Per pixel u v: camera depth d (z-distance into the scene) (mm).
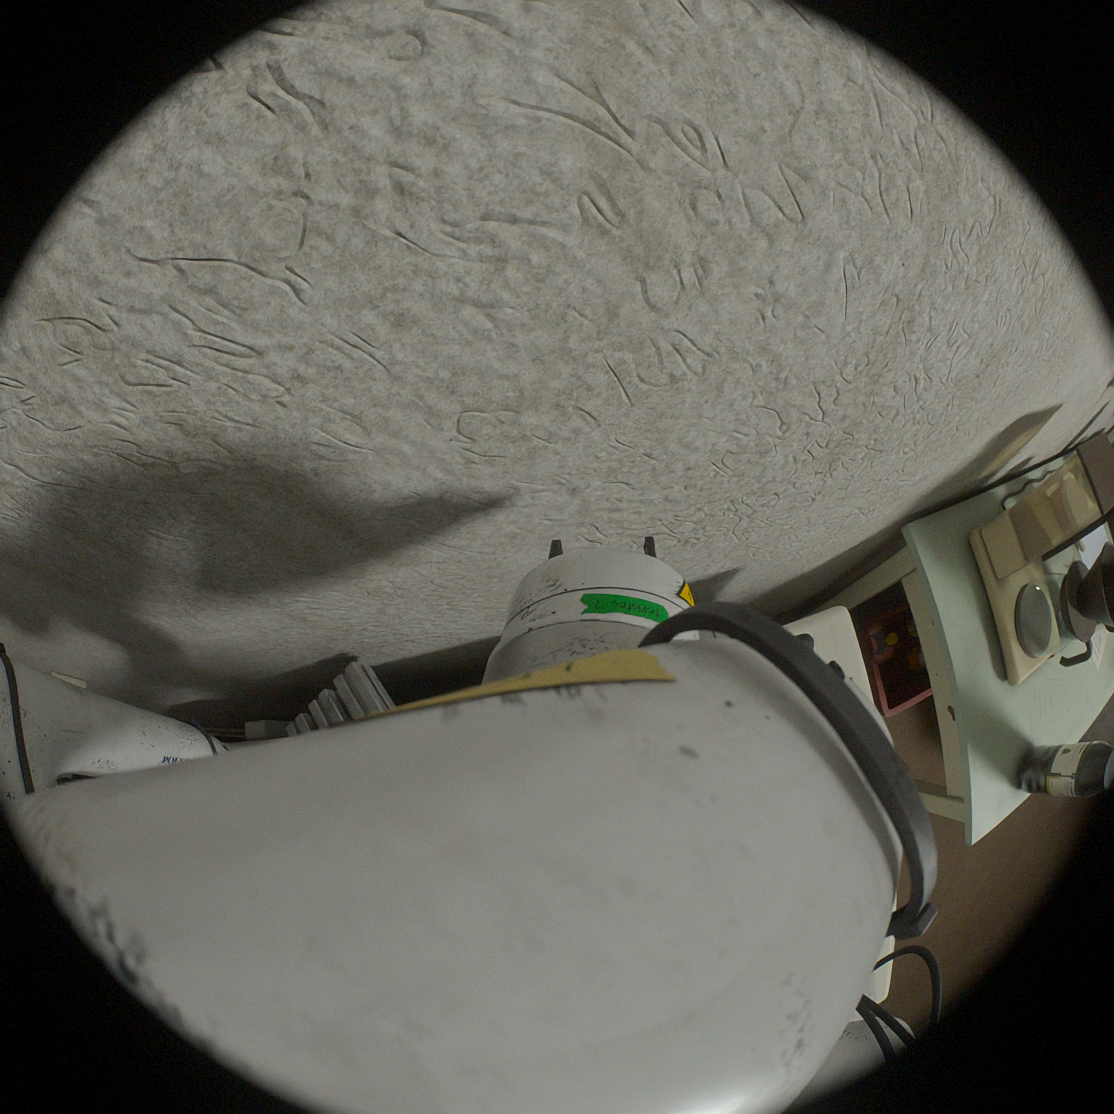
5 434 69
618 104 72
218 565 247
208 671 490
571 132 80
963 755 419
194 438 145
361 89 53
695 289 144
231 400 137
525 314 144
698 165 92
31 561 147
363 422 175
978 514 507
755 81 58
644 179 98
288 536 241
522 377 175
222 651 419
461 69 55
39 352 60
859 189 91
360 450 192
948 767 488
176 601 276
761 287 144
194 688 578
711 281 140
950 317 153
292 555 264
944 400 241
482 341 152
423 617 450
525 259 122
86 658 338
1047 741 341
